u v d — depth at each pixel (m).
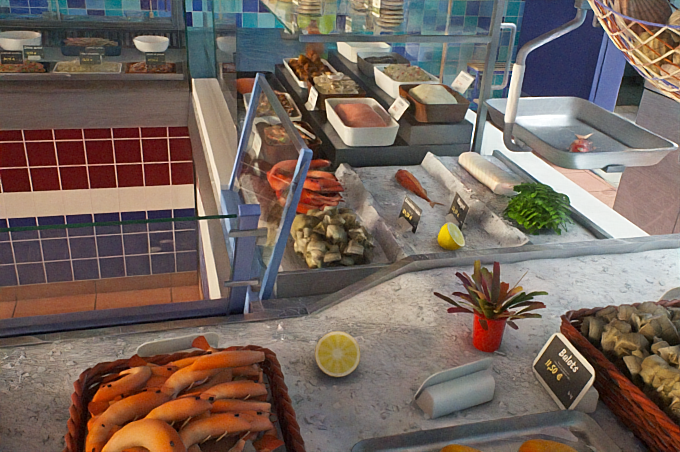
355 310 1.114
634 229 1.597
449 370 0.813
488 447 0.781
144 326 1.085
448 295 1.089
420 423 0.808
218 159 1.796
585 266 1.202
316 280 1.226
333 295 1.159
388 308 1.091
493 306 0.905
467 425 0.785
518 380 0.904
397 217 1.468
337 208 1.406
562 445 0.772
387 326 1.033
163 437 0.632
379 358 0.928
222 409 0.705
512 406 0.852
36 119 2.437
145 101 2.516
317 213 1.386
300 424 0.802
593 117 1.596
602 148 1.457
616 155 1.323
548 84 4.696
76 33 3.053
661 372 0.814
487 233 1.423
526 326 1.023
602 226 1.601
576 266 1.202
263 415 0.705
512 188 1.558
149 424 0.647
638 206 3.117
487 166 1.643
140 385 0.739
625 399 0.839
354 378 0.889
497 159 1.776
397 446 0.766
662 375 0.812
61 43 2.917
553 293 1.114
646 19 0.940
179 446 0.626
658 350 0.855
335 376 0.872
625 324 0.897
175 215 2.736
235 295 1.074
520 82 1.386
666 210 2.949
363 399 0.846
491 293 0.961
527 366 0.927
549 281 1.150
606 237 1.371
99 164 2.565
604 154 1.313
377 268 1.249
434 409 0.812
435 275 1.145
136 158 2.591
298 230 1.344
